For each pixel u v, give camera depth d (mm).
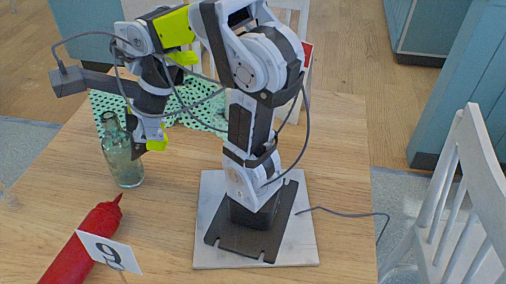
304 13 1167
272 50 392
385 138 1910
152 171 746
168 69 573
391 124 1992
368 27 2811
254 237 620
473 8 1289
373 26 2825
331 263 609
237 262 596
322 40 2647
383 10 3037
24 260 601
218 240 624
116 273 588
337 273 596
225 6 378
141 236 638
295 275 592
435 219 885
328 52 2527
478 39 1278
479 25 1244
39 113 1991
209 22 397
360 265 607
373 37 2698
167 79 585
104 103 899
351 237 645
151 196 700
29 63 2341
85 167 750
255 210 581
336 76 2316
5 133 1872
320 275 593
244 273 593
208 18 394
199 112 883
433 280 886
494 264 919
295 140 821
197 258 599
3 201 684
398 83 2276
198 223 647
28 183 716
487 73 1361
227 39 398
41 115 1980
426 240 965
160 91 592
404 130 1959
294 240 627
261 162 537
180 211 677
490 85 1393
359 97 943
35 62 2351
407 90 2224
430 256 932
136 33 503
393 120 2017
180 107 878
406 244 1062
